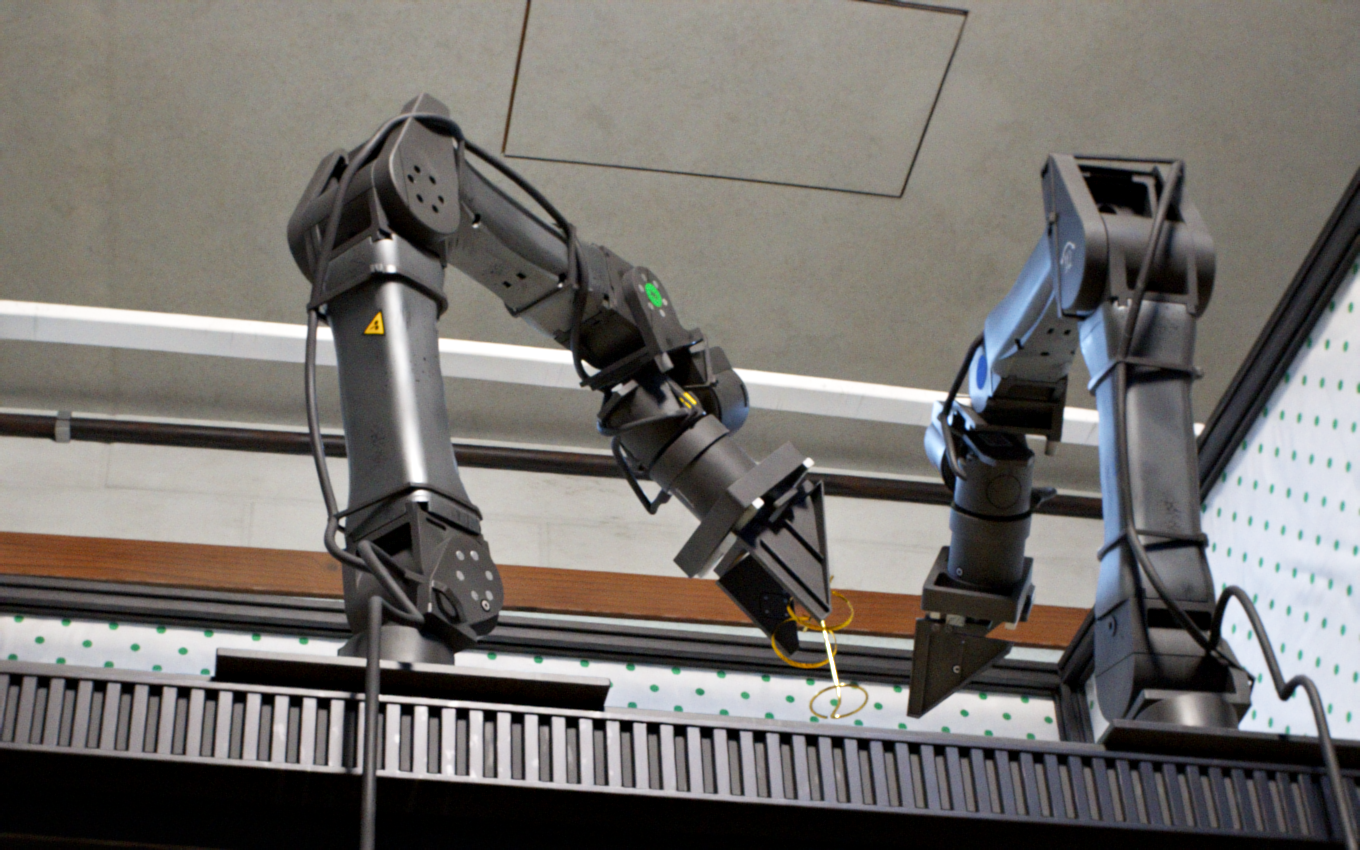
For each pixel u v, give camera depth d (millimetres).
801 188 2640
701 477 1443
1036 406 1529
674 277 2771
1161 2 2384
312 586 2843
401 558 1139
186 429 2935
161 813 959
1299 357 1926
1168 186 1255
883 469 3110
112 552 2828
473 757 955
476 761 955
